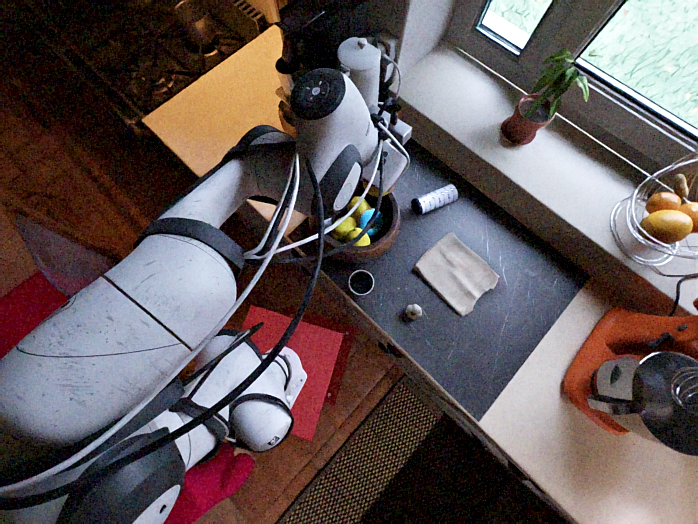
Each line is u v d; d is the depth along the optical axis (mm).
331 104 305
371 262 928
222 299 261
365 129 365
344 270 921
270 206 986
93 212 1972
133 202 1993
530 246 940
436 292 899
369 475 1536
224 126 1076
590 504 749
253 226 1275
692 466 771
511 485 1487
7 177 2046
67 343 193
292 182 334
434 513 1489
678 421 698
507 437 792
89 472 208
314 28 711
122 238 1917
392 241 833
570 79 679
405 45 870
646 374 766
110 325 204
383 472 1540
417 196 991
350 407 1632
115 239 1915
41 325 204
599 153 898
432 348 855
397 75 962
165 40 1228
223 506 1507
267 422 515
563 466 773
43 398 183
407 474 1537
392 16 805
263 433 509
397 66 855
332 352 910
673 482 762
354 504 1501
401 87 972
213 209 345
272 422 519
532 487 1065
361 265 925
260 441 508
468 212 974
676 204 742
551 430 796
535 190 864
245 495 1519
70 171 2058
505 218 967
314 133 321
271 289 1821
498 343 858
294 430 851
